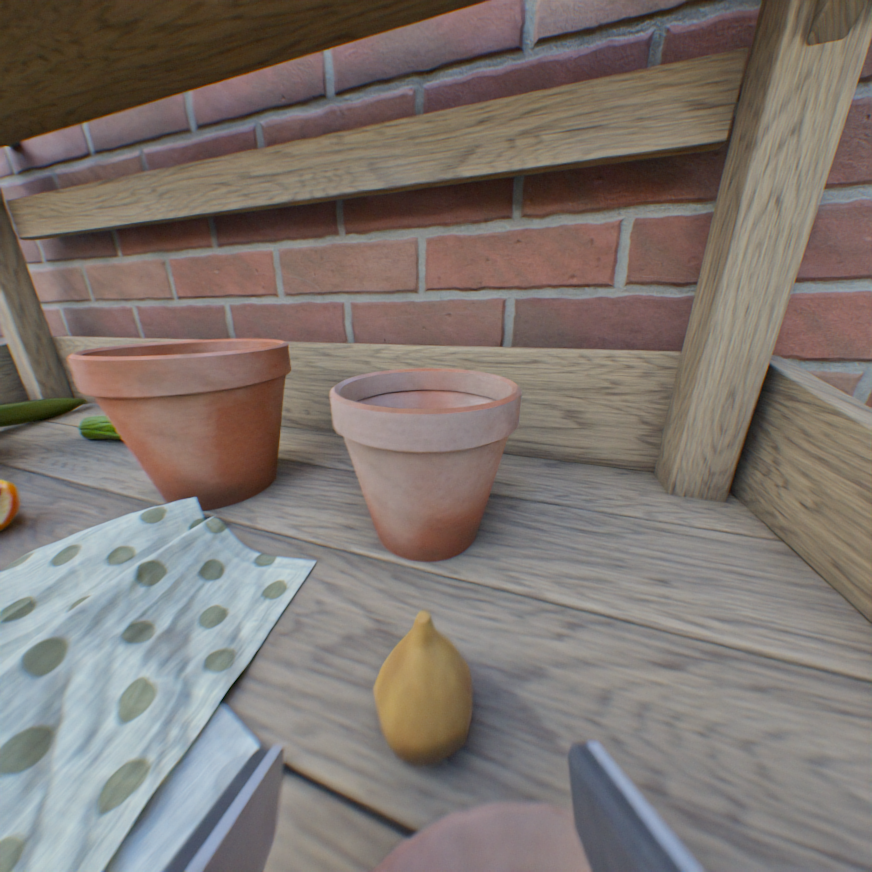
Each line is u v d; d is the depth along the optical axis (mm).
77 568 197
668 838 62
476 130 304
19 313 566
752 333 249
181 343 336
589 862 77
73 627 151
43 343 597
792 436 239
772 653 163
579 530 255
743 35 267
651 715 138
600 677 152
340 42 328
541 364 347
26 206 529
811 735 131
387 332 443
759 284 239
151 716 136
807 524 220
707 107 253
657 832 63
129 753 125
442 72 339
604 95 269
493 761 124
